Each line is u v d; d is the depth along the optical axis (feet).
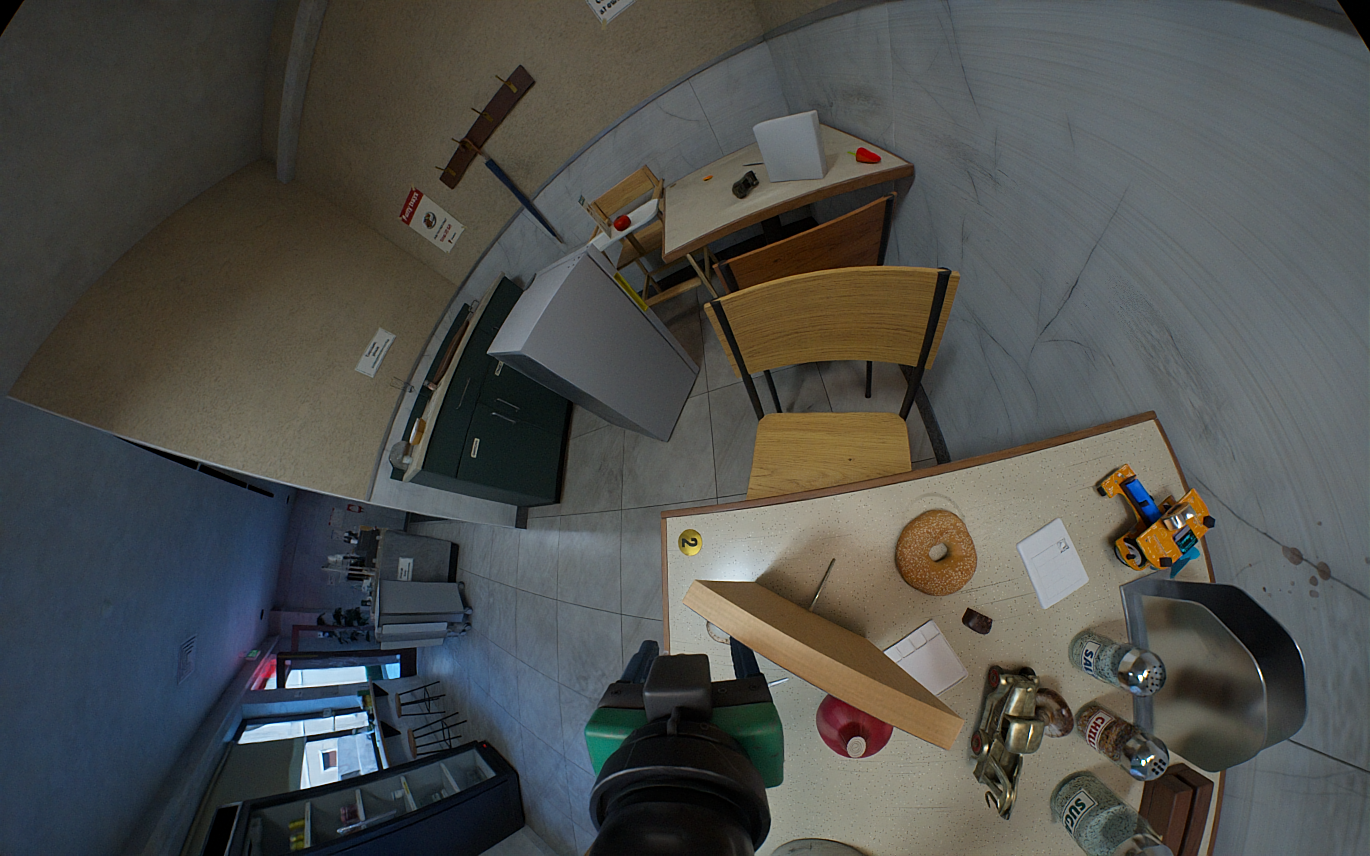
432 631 5.238
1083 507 0.396
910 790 0.394
